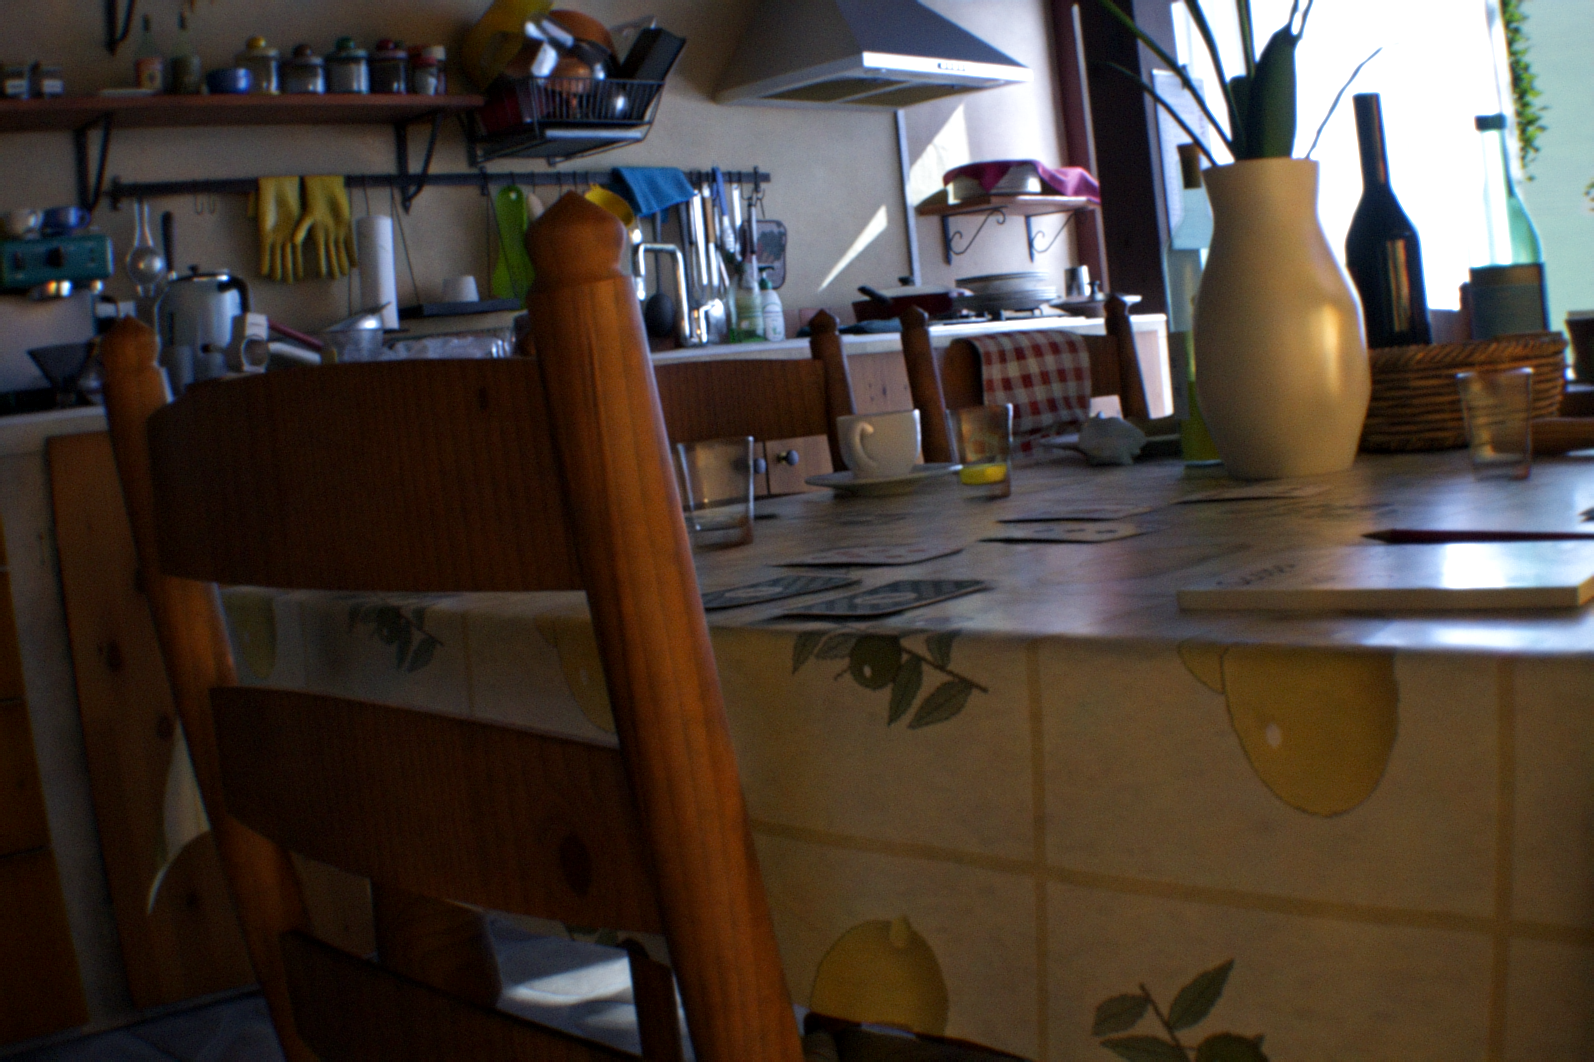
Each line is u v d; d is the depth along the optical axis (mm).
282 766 657
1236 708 517
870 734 629
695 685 500
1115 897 551
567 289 477
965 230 4781
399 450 543
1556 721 440
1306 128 4376
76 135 3013
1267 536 796
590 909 539
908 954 621
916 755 614
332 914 2587
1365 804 486
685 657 498
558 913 548
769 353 3313
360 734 603
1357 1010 488
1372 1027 484
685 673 498
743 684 676
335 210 3360
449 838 576
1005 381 1808
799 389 1580
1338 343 1086
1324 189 4344
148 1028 2354
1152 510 974
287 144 3342
